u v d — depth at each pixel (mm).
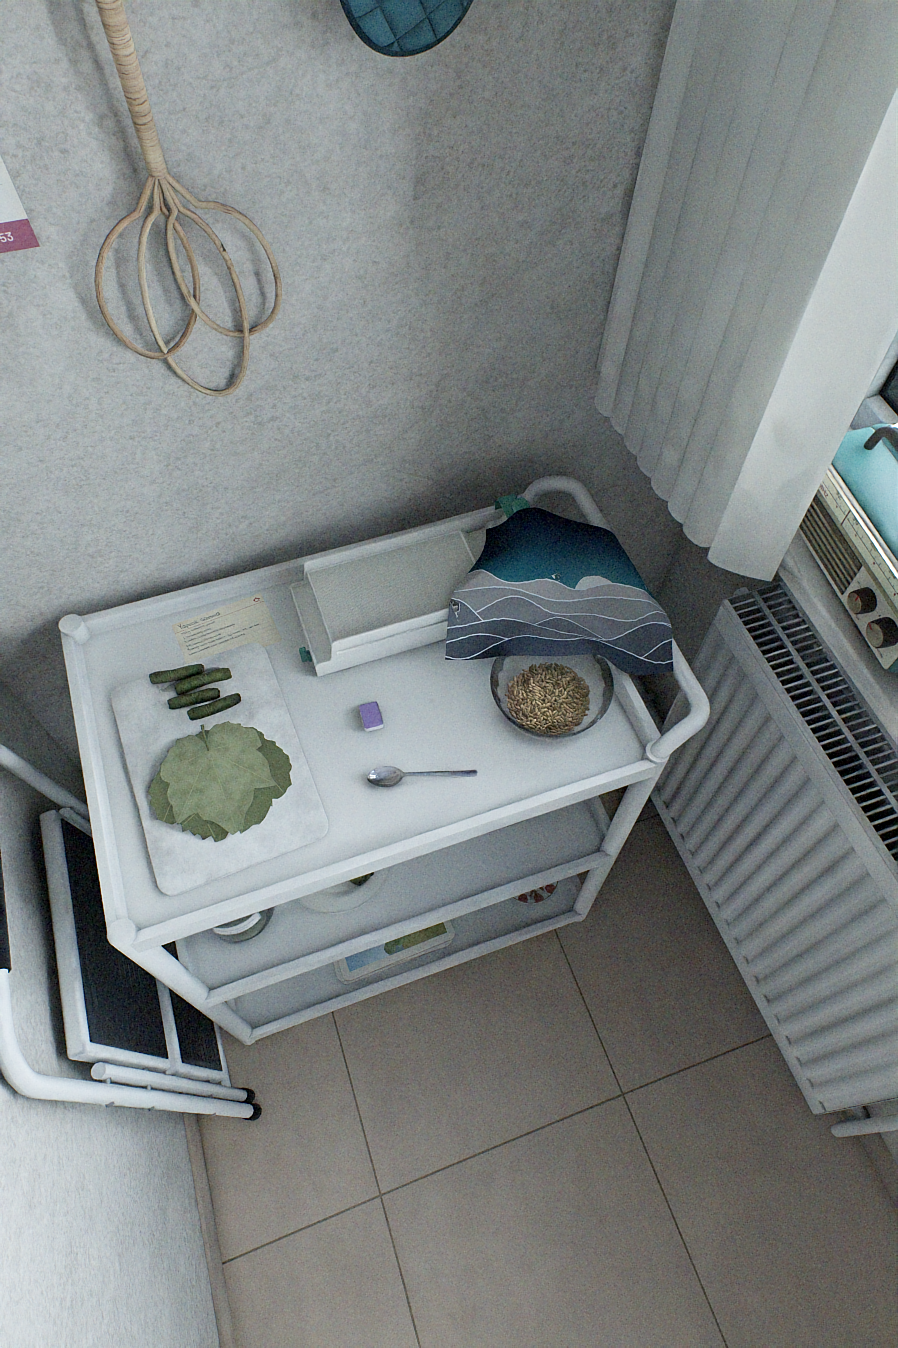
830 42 618
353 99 778
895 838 1056
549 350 1094
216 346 930
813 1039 1363
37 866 1169
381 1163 1553
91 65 695
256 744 1065
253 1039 1537
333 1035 1656
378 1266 1480
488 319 1022
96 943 1147
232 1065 1630
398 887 1335
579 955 1734
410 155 835
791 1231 1511
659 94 811
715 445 897
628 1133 1579
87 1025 1055
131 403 952
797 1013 1396
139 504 1073
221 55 718
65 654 1128
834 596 989
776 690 1163
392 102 791
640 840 1854
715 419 887
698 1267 1484
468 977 1711
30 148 727
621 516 1450
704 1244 1499
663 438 1001
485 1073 1626
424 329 1003
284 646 1162
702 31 737
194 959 1280
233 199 812
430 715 1111
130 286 846
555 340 1084
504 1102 1602
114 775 1067
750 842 1378
